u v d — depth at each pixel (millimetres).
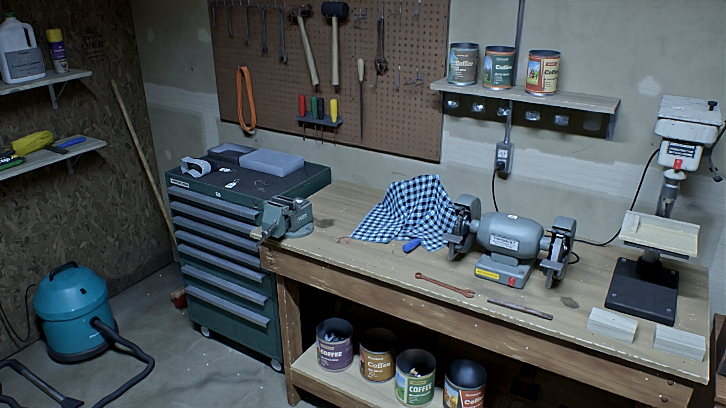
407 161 2225
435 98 2024
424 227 1948
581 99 1676
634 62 1637
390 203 2078
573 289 1611
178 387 2450
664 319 1436
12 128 2390
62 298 2421
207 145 2860
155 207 3231
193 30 2599
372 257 1794
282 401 2375
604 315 1431
